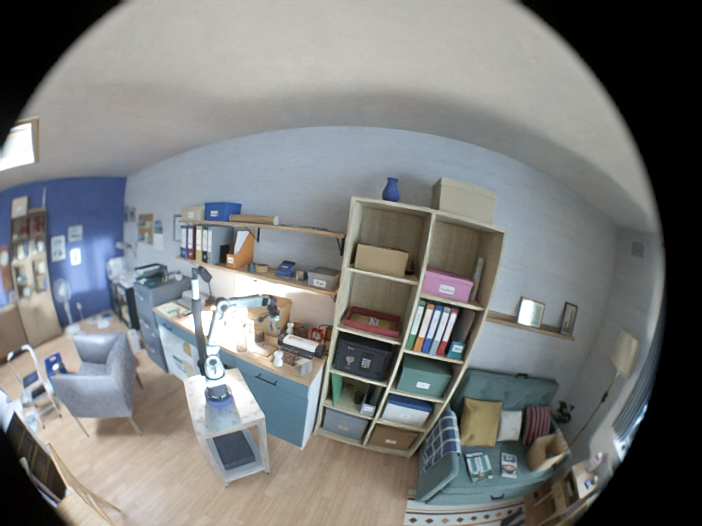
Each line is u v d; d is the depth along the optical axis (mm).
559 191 819
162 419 1388
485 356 1364
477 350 1383
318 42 474
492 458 886
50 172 812
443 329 1113
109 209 2434
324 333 1814
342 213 1528
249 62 596
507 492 626
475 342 1032
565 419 834
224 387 1022
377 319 1465
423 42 354
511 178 1003
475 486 720
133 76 393
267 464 1157
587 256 787
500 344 1298
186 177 1987
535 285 1097
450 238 1278
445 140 1126
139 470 805
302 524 823
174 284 1981
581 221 760
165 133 1282
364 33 388
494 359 1336
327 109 1108
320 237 1630
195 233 1750
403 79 646
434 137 1149
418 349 1192
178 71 524
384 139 1280
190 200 2029
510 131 672
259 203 1740
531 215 1003
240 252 1676
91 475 444
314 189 1553
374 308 1585
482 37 186
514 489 602
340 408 1510
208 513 738
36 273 1076
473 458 931
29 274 906
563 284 968
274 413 1422
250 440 1358
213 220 1669
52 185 1086
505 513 523
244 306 992
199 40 351
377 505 984
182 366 1936
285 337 1537
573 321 925
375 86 765
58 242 1525
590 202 641
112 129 833
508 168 991
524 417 1081
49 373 830
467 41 247
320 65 644
